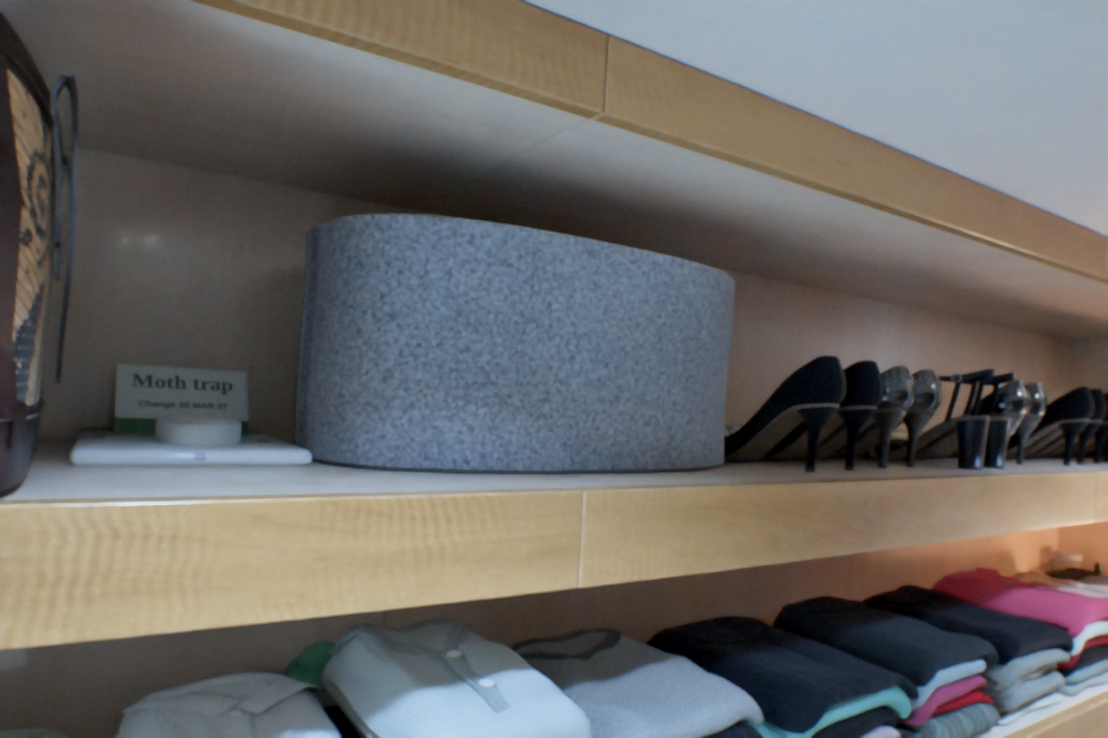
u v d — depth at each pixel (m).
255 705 0.662
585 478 0.686
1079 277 1.158
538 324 0.689
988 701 1.038
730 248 1.107
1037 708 1.125
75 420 0.772
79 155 0.769
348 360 0.661
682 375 0.796
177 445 0.633
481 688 0.651
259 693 0.686
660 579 1.222
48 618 0.399
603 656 0.869
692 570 0.662
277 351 0.885
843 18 0.557
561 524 0.584
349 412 0.658
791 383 0.879
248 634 0.871
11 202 0.388
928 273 1.205
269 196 0.876
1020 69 0.618
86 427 0.765
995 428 1.101
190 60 0.540
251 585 0.458
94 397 0.781
